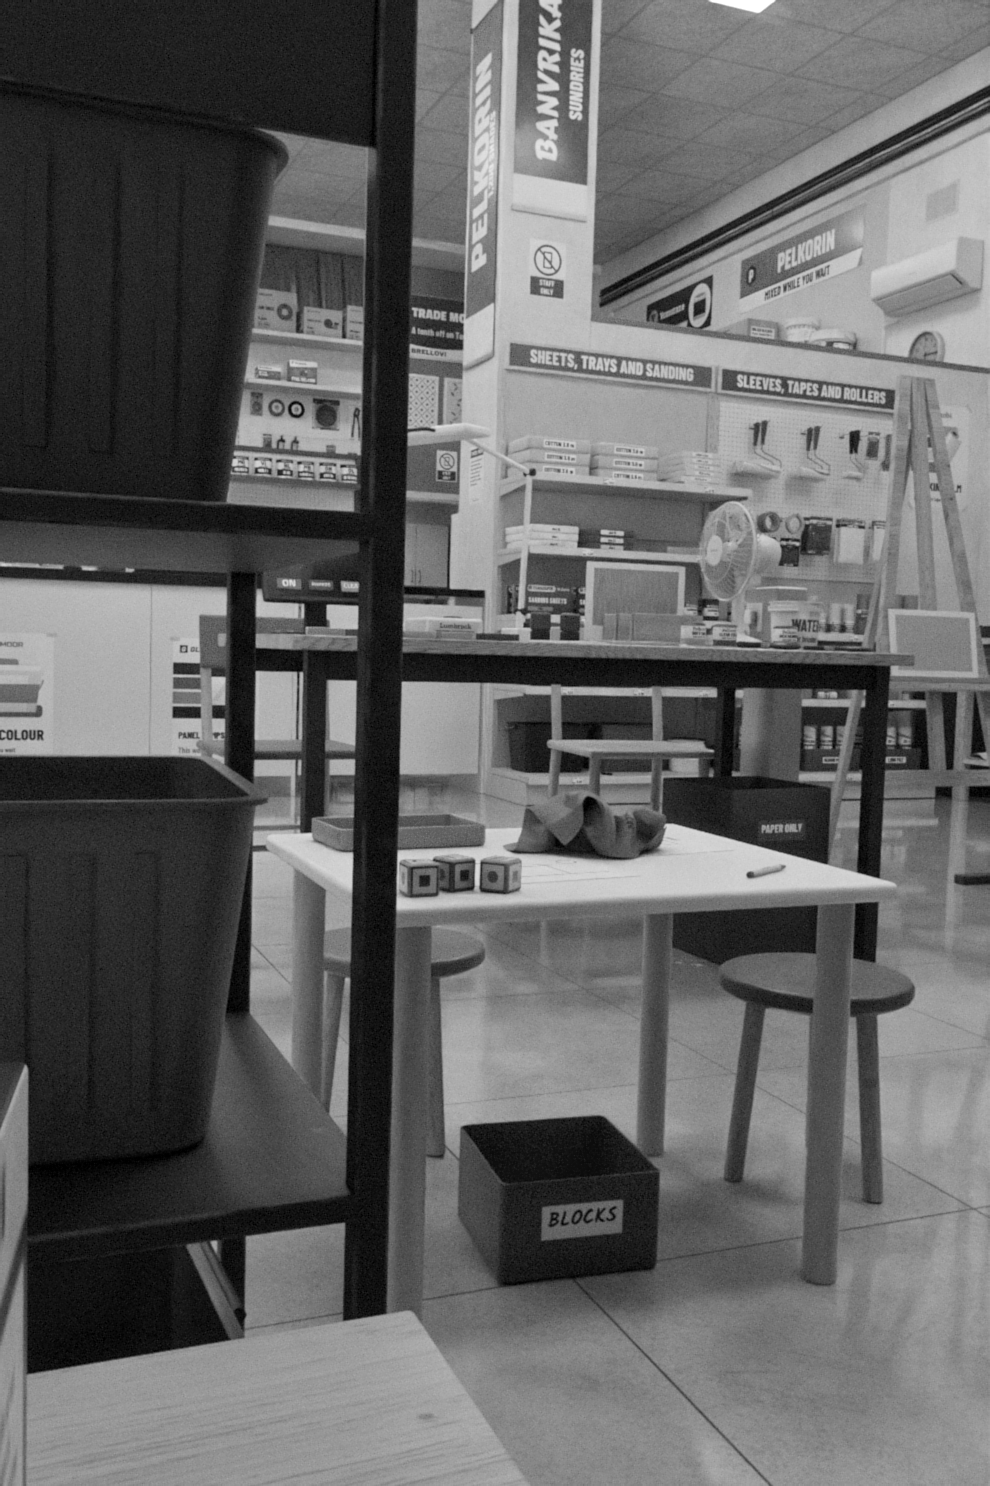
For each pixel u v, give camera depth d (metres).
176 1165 0.725
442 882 1.397
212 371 0.715
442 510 16.300
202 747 3.652
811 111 8.749
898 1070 2.406
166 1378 0.498
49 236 0.671
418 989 1.351
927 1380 1.372
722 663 3.040
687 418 6.984
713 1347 1.425
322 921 1.749
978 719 7.330
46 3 0.601
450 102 8.775
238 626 1.007
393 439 0.670
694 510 7.041
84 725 6.030
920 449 3.802
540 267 6.654
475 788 6.855
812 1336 1.454
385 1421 0.474
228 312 0.713
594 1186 1.571
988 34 7.606
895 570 3.734
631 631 3.470
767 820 3.185
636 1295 1.535
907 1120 2.146
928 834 5.693
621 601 3.641
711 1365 1.389
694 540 7.054
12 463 0.684
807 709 7.402
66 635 5.972
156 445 0.707
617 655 2.882
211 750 3.555
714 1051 2.489
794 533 7.087
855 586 7.461
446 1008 2.731
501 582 6.639
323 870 1.511
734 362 7.112
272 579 3.045
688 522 7.033
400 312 0.667
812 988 1.799
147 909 0.704
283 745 3.618
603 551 6.391
